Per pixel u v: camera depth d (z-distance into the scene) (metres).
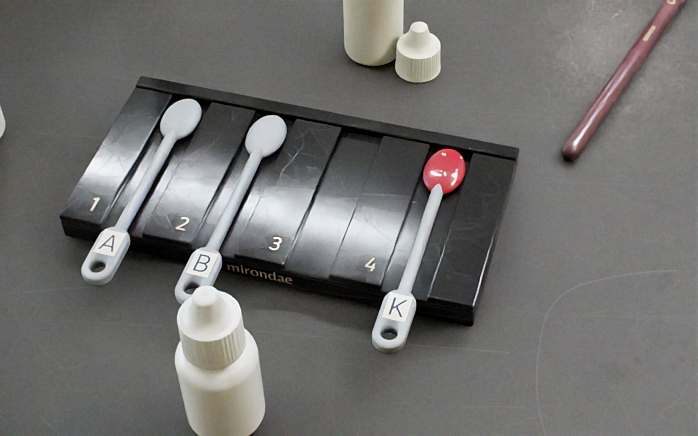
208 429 0.369
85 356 0.401
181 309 0.346
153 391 0.391
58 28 0.512
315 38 0.505
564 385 0.390
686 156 0.456
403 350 0.400
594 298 0.413
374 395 0.389
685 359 0.396
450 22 0.510
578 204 0.441
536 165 0.454
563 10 0.514
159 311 0.413
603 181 0.448
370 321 0.408
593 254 0.425
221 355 0.345
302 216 0.421
